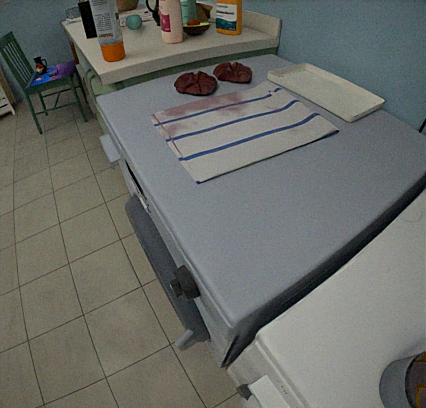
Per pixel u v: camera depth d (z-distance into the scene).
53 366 0.872
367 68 0.545
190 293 0.326
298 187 0.357
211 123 0.460
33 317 1.006
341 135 0.445
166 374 0.878
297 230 0.309
